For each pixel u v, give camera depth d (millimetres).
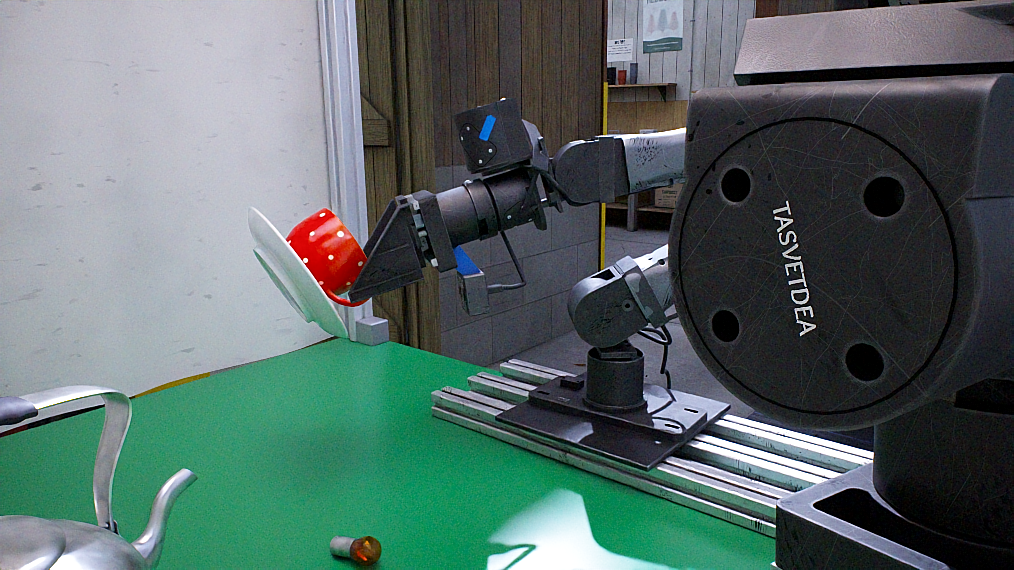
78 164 856
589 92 3549
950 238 109
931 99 110
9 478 727
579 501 670
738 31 6427
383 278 675
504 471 729
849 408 126
